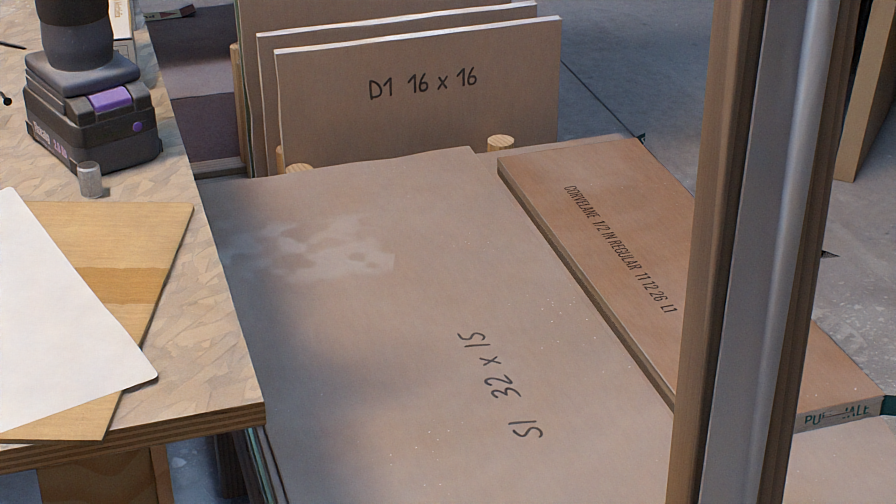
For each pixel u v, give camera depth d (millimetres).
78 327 912
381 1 1920
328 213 1684
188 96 2314
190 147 2360
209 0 3777
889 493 1255
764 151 899
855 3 874
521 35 1865
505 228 1650
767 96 877
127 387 858
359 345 1437
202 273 983
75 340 898
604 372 1394
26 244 1009
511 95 1907
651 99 3195
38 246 1007
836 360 1393
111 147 1106
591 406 1345
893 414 1353
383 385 1376
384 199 1715
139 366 875
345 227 1654
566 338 1447
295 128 1830
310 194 1727
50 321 921
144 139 1122
